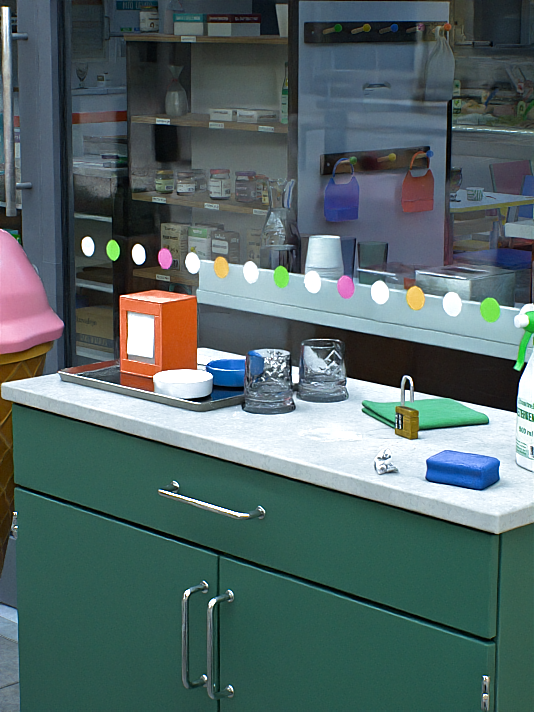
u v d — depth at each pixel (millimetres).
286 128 6513
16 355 3359
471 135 11433
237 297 3914
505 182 8847
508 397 3389
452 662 2418
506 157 11240
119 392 3013
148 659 2918
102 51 12564
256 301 3870
